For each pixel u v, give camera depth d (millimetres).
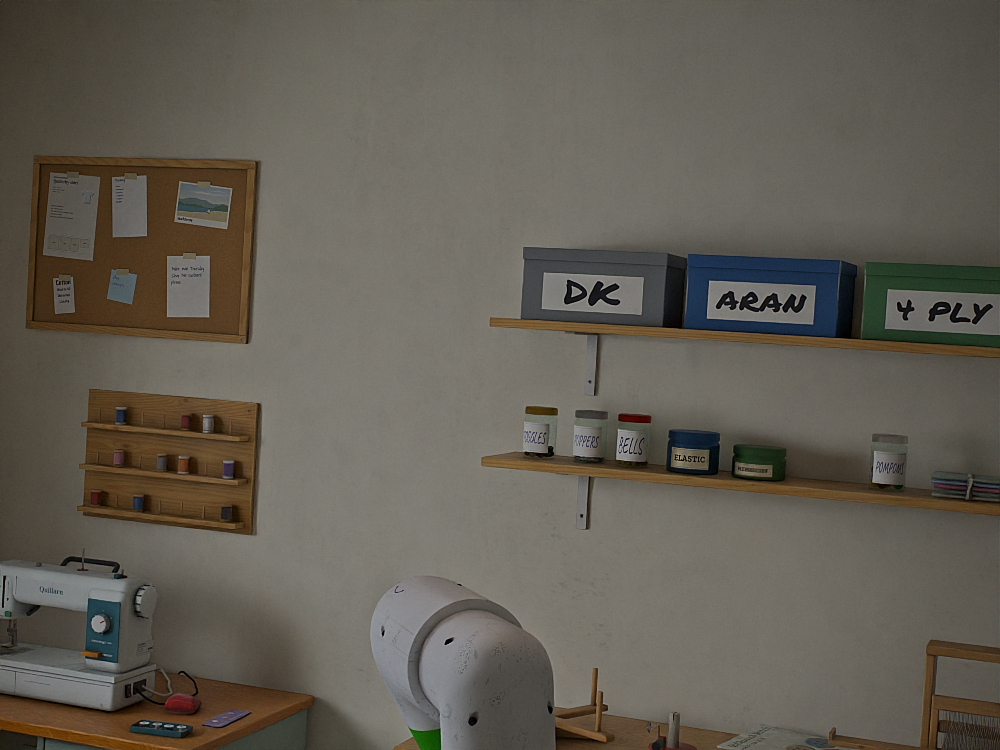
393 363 3693
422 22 3653
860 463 3317
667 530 3466
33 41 4034
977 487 3092
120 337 3956
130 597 3503
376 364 3708
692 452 3271
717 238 3417
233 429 3828
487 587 3618
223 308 3840
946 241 3248
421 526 3674
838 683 3340
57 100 4011
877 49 3291
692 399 3442
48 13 4017
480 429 3618
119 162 3930
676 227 3449
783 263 3163
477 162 3611
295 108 3773
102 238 3959
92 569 3996
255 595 3832
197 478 3813
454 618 1477
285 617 3804
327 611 3764
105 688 3473
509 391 3592
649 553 3482
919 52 3262
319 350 3761
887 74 3285
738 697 3417
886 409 3296
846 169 3318
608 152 3500
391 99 3684
